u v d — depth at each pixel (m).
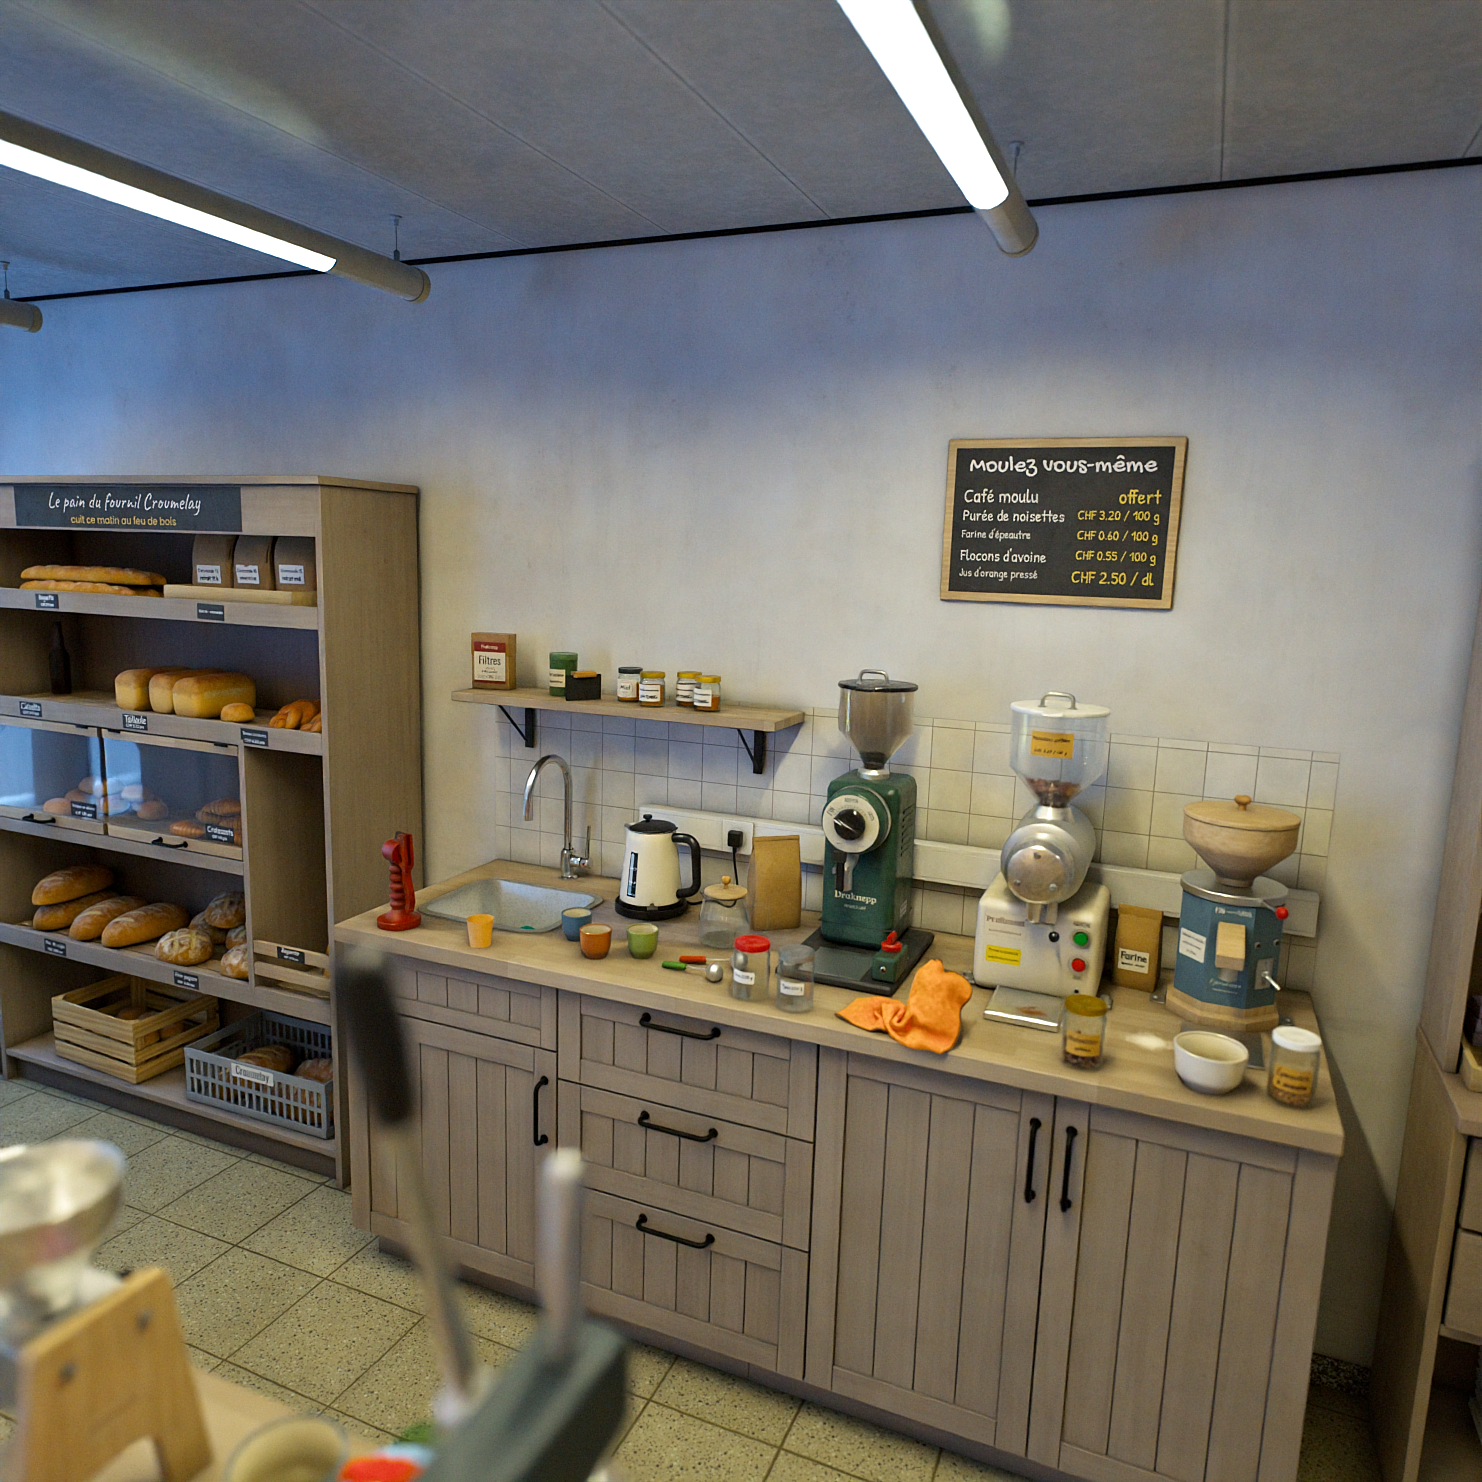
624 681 2.712
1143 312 2.249
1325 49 1.586
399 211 2.491
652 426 2.727
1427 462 2.088
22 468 3.677
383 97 1.859
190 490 2.873
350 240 2.742
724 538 2.691
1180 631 2.304
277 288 3.139
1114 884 2.380
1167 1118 1.825
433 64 1.726
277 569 2.965
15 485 3.145
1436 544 2.101
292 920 3.138
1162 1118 1.832
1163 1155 1.871
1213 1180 1.844
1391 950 2.228
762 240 2.549
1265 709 2.260
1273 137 1.912
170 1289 0.980
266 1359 2.373
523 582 2.942
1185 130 1.894
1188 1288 1.886
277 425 3.209
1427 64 1.622
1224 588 2.259
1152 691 2.343
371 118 1.953
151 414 3.405
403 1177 0.529
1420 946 2.206
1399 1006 2.236
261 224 2.140
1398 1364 2.103
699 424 2.676
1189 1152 1.853
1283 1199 1.803
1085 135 1.929
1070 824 2.217
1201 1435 1.912
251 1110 3.147
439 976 2.464
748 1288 2.247
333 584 2.764
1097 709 2.183
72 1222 0.903
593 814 2.953
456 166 2.185
